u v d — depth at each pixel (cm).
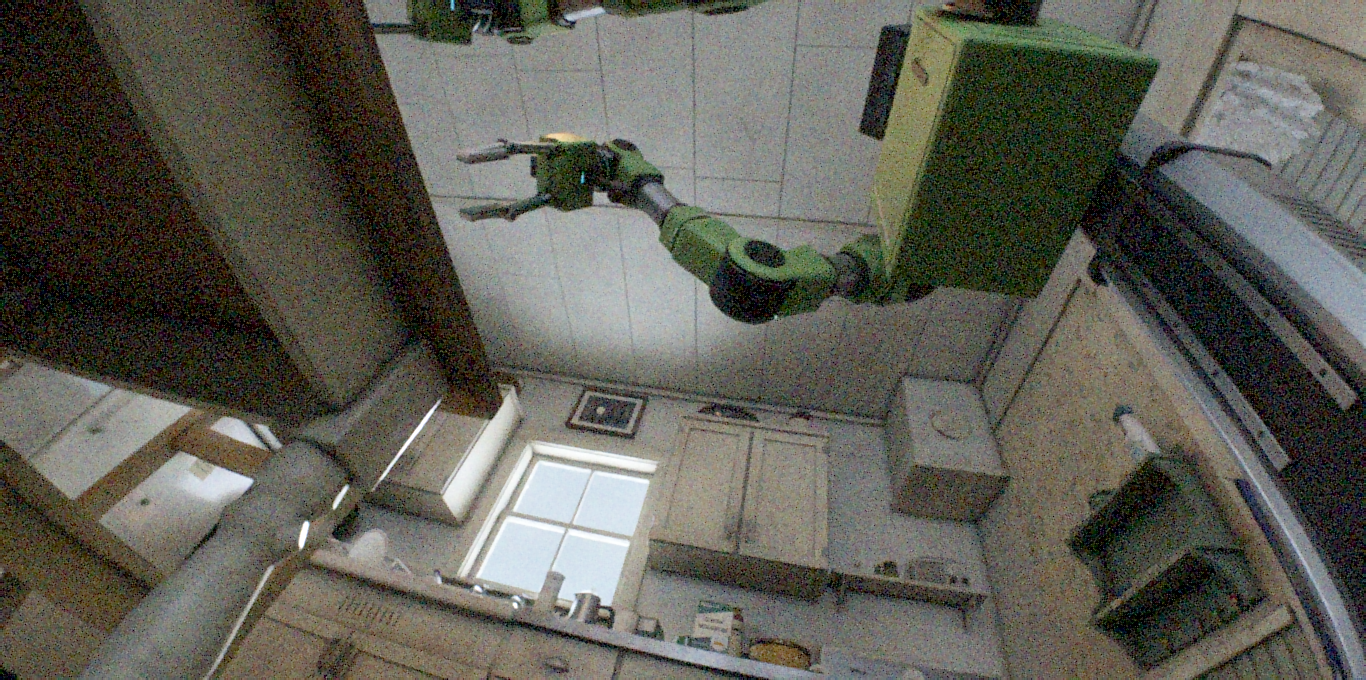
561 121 229.4
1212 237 36.2
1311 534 24.9
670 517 228.0
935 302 246.8
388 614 170.9
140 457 75.0
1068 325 191.2
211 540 35.7
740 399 322.5
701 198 239.2
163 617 30.2
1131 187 46.3
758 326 281.2
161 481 168.2
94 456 146.1
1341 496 23.6
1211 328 35.4
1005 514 222.1
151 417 163.8
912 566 225.8
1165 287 40.9
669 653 156.1
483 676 153.8
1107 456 158.3
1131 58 42.7
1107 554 149.1
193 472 179.9
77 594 39.3
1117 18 159.0
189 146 29.2
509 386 297.4
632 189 72.2
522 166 248.9
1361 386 23.4
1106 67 43.6
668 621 220.2
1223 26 118.7
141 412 160.4
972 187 53.6
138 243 54.7
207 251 52.5
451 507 248.4
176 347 58.4
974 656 202.0
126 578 44.1
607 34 201.3
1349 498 23.0
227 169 31.8
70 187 51.2
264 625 165.5
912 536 247.1
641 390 331.4
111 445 151.2
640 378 330.3
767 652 182.3
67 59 39.7
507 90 225.3
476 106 233.5
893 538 246.8
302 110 36.8
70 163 48.6
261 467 40.3
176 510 173.9
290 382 53.0
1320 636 75.9
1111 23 160.4
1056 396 193.9
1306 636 80.3
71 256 60.5
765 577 219.9
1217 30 121.0
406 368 49.5
